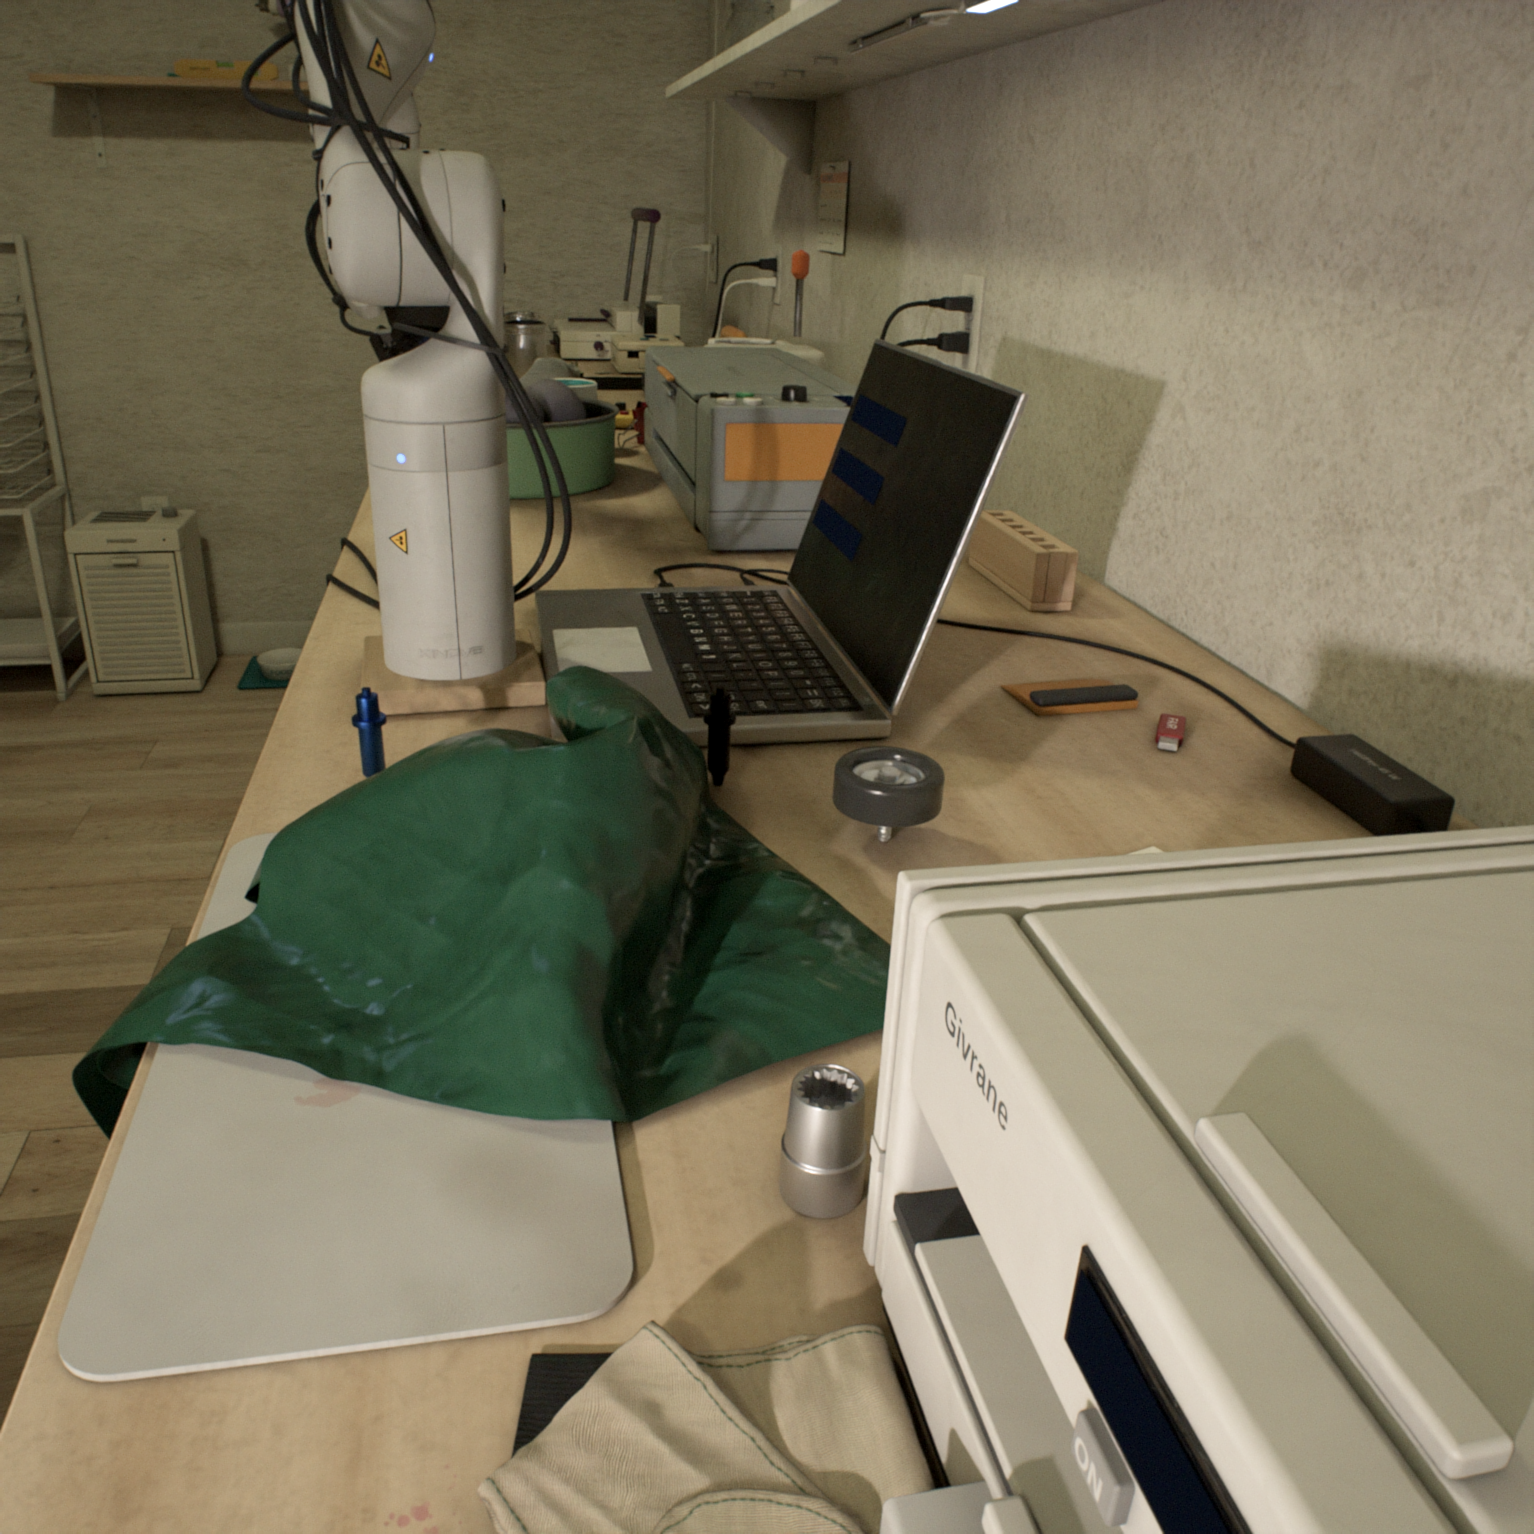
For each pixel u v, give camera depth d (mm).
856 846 692
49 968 2110
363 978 538
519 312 2393
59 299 3126
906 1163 372
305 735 804
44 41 2897
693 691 853
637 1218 432
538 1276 403
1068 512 1293
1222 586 1020
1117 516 1190
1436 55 751
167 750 2949
